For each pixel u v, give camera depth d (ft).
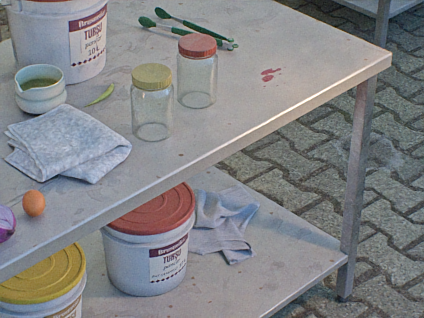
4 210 6.291
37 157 6.910
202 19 8.782
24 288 7.846
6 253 6.237
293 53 8.313
